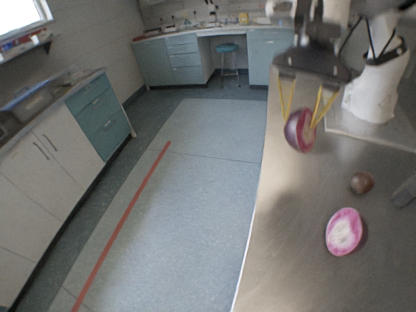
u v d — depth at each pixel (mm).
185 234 1215
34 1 1207
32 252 990
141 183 1616
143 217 1359
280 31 1816
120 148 1995
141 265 1082
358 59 1958
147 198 1487
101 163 1676
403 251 210
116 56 2368
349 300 192
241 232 1162
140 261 1103
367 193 309
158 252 1140
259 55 2111
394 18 267
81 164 1449
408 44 1506
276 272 254
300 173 385
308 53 238
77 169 1411
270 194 363
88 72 1438
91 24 1847
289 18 235
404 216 250
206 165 1651
